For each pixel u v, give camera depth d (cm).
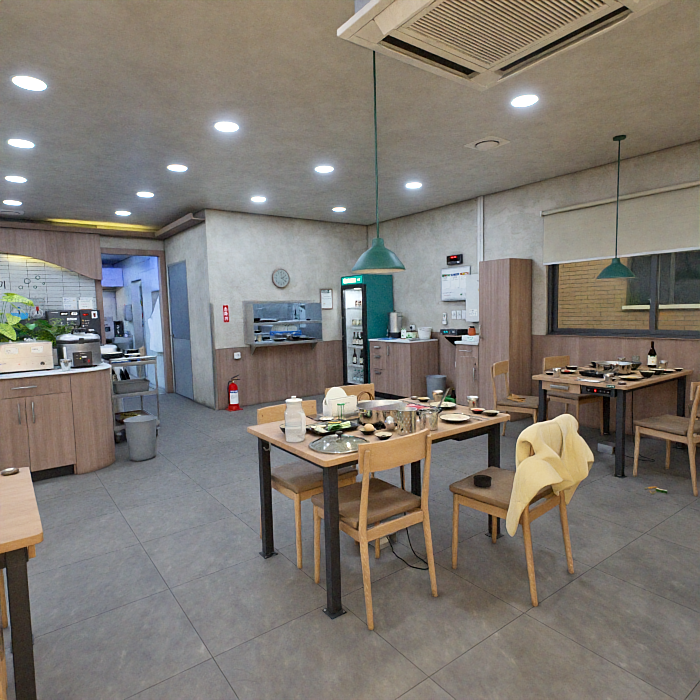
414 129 381.3
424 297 714.1
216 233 657.3
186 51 260.5
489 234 613.2
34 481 402.3
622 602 219.8
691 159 434.7
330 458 205.2
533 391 578.9
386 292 759.4
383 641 197.6
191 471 415.0
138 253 784.7
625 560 255.1
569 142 423.8
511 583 236.1
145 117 345.6
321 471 272.6
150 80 291.6
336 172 494.0
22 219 693.2
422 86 308.0
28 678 146.7
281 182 526.8
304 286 744.5
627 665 182.2
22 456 391.5
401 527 219.1
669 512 311.5
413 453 215.0
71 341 428.5
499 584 235.5
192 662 189.1
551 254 545.6
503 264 548.4
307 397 751.0
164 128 366.6
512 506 214.0
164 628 209.8
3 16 228.5
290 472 272.2
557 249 539.5
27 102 318.7
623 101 341.6
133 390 524.3
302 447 222.8
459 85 308.3
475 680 176.2
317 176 506.9
